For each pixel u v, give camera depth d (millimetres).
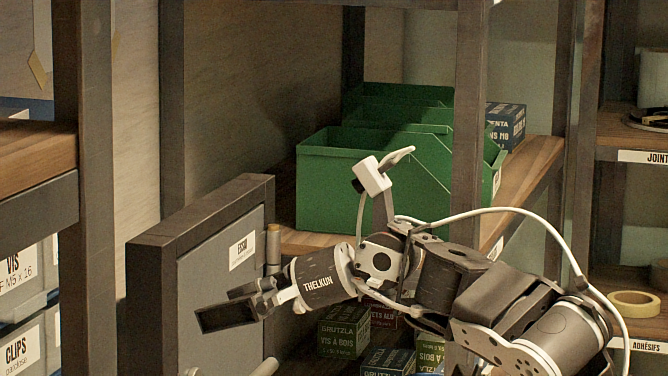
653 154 2714
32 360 1315
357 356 2599
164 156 1976
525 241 3293
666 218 3185
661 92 3016
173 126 1962
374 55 3032
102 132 775
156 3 1925
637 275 3151
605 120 2903
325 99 2716
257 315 1366
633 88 3143
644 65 3024
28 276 1294
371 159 1396
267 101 2396
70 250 808
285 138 2505
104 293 795
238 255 1760
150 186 1959
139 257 1539
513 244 3303
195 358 1651
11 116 1272
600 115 2958
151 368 1565
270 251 1846
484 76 1836
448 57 3252
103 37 766
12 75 1571
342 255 1401
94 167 769
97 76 763
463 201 1862
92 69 757
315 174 1994
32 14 1602
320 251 1413
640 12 3103
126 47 1846
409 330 2761
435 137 2086
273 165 2455
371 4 1845
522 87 3216
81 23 741
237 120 2265
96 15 756
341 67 2801
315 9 2607
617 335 2814
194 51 2068
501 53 3213
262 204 1836
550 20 3165
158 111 1963
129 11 1845
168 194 1987
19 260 1275
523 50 3197
